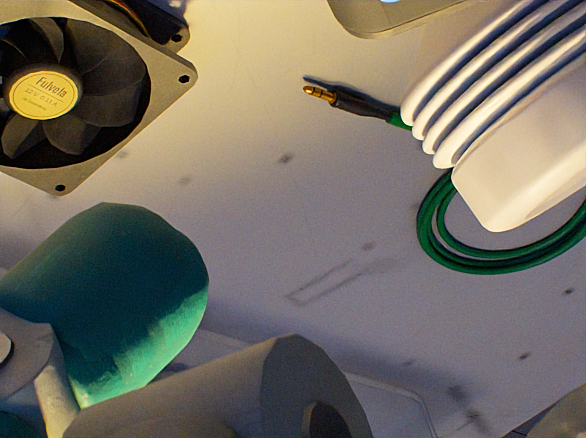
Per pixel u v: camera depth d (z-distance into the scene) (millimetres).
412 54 505
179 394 89
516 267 624
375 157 550
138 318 146
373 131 537
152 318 148
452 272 628
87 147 485
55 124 475
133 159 524
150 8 458
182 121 512
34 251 151
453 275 630
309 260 599
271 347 89
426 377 702
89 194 536
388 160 553
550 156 360
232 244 579
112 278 146
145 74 472
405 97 393
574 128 356
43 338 140
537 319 676
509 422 762
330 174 554
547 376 727
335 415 92
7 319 144
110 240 148
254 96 508
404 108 396
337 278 614
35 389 136
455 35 370
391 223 588
